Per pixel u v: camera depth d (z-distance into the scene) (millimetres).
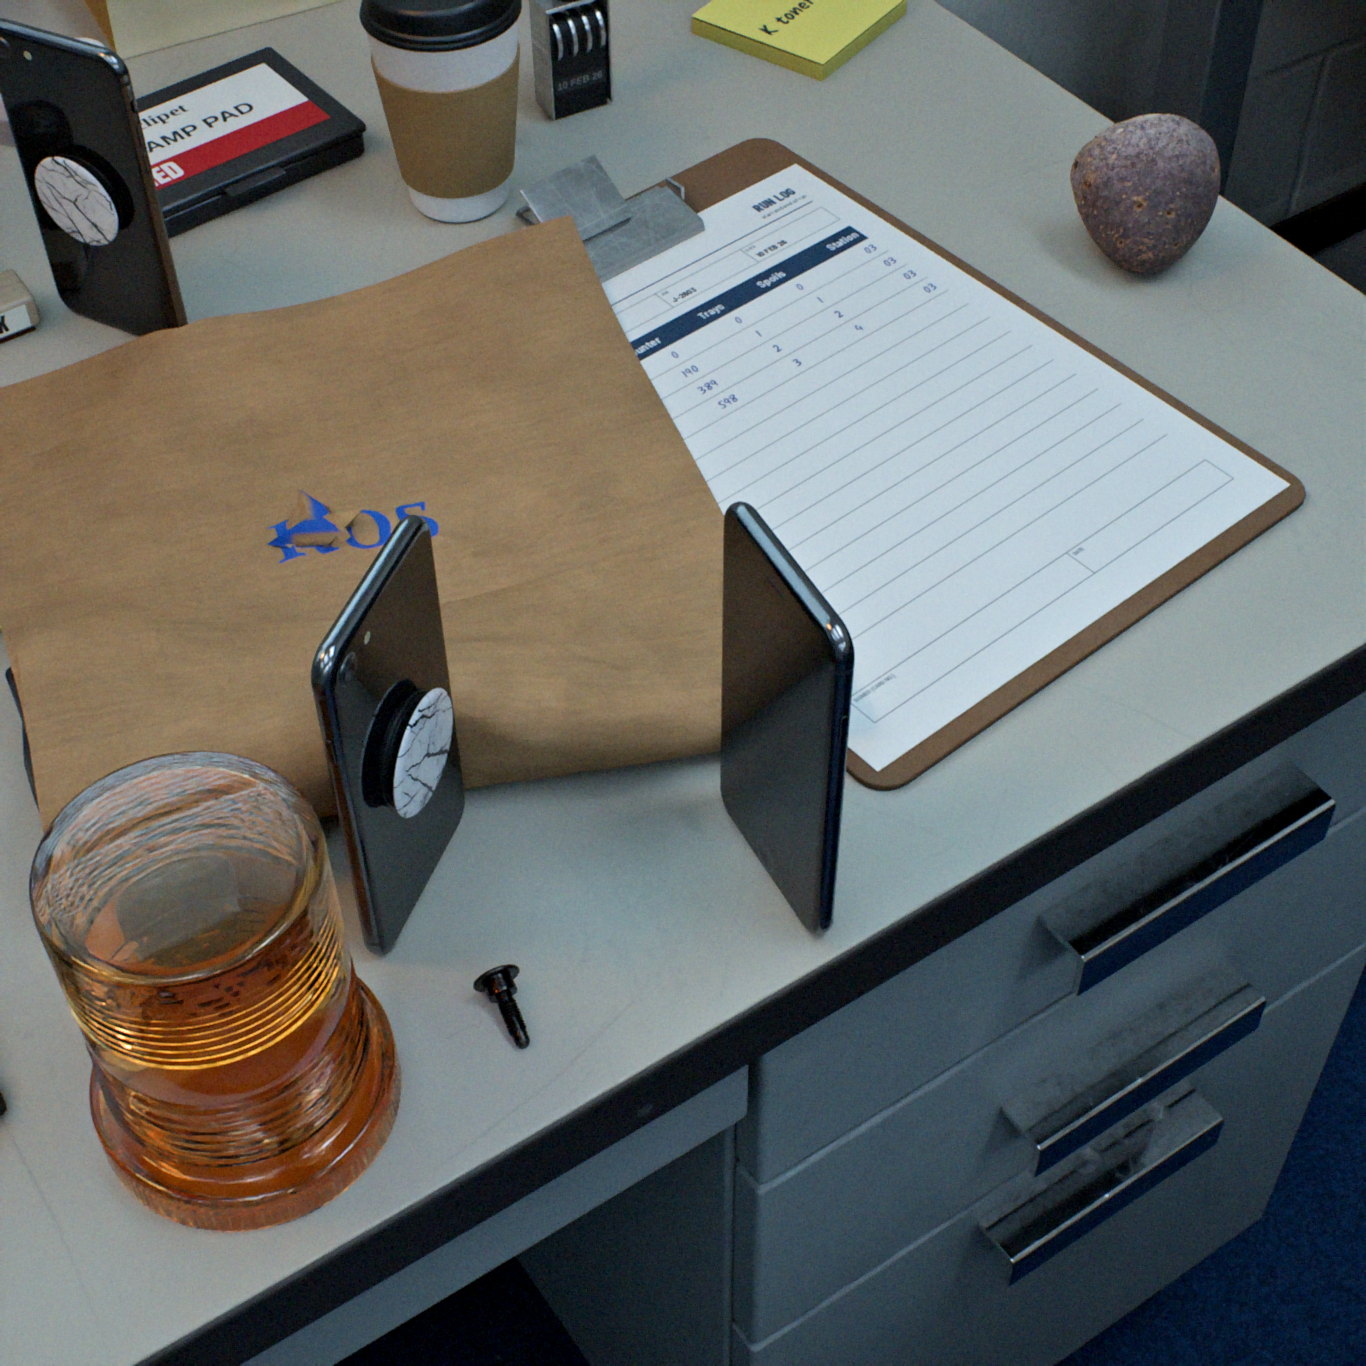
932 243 894
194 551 764
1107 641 739
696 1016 639
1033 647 735
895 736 708
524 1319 1355
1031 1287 1065
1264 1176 1192
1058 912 774
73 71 766
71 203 810
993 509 782
